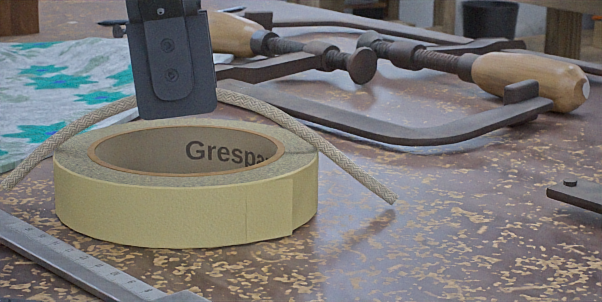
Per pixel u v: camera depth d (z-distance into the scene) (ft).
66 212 1.495
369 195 1.656
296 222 1.502
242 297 1.283
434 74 2.517
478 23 17.230
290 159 1.533
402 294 1.296
